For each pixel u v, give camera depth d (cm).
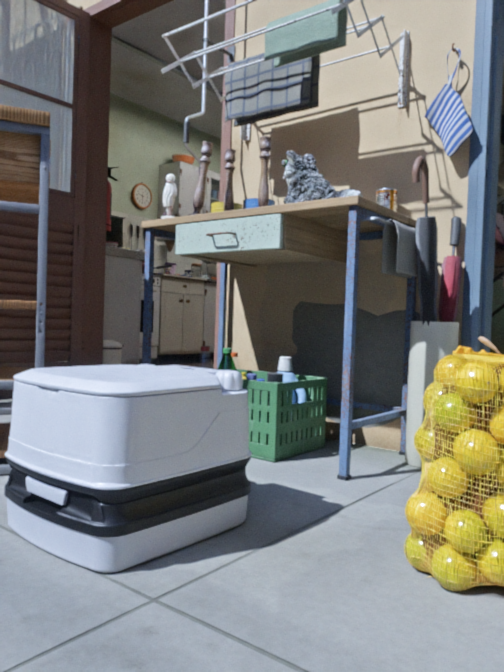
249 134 242.1
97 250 321.6
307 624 83.1
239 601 89.3
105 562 96.6
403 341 200.1
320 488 152.4
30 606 85.5
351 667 73.1
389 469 175.7
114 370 121.0
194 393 108.6
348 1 166.9
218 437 114.0
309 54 187.6
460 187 188.4
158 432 102.0
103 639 77.5
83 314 316.1
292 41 185.2
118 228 549.9
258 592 92.5
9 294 280.3
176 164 572.5
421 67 196.4
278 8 233.8
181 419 106.2
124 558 97.9
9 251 279.5
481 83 183.7
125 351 375.8
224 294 245.8
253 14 241.7
